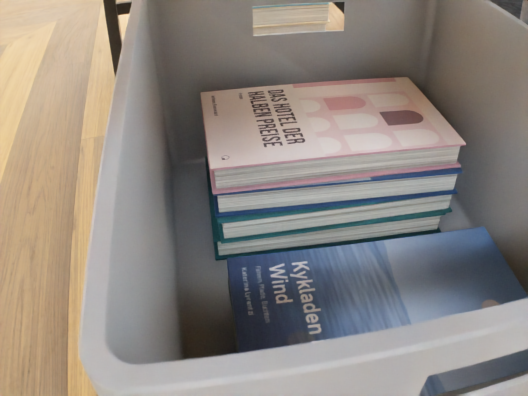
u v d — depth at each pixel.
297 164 0.381
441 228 0.454
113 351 0.138
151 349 0.210
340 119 0.420
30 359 0.599
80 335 0.135
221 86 0.496
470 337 0.133
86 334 0.135
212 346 0.360
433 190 0.414
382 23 0.480
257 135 0.402
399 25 0.484
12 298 0.681
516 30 0.348
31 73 1.309
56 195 0.870
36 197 0.867
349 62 0.501
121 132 0.219
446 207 0.434
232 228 0.406
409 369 0.137
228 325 0.375
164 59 0.468
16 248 0.763
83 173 0.921
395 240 0.366
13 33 1.616
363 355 0.129
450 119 0.478
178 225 0.464
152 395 0.123
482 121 0.420
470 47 0.421
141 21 0.357
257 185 0.386
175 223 0.463
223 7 0.447
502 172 0.398
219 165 0.370
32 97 1.187
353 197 0.407
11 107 1.152
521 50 0.347
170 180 0.485
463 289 0.326
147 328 0.209
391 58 0.505
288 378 0.128
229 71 0.487
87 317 0.140
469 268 0.341
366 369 0.132
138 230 0.227
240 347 0.296
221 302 0.393
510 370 0.273
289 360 0.129
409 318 0.309
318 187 0.396
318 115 0.425
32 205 0.849
